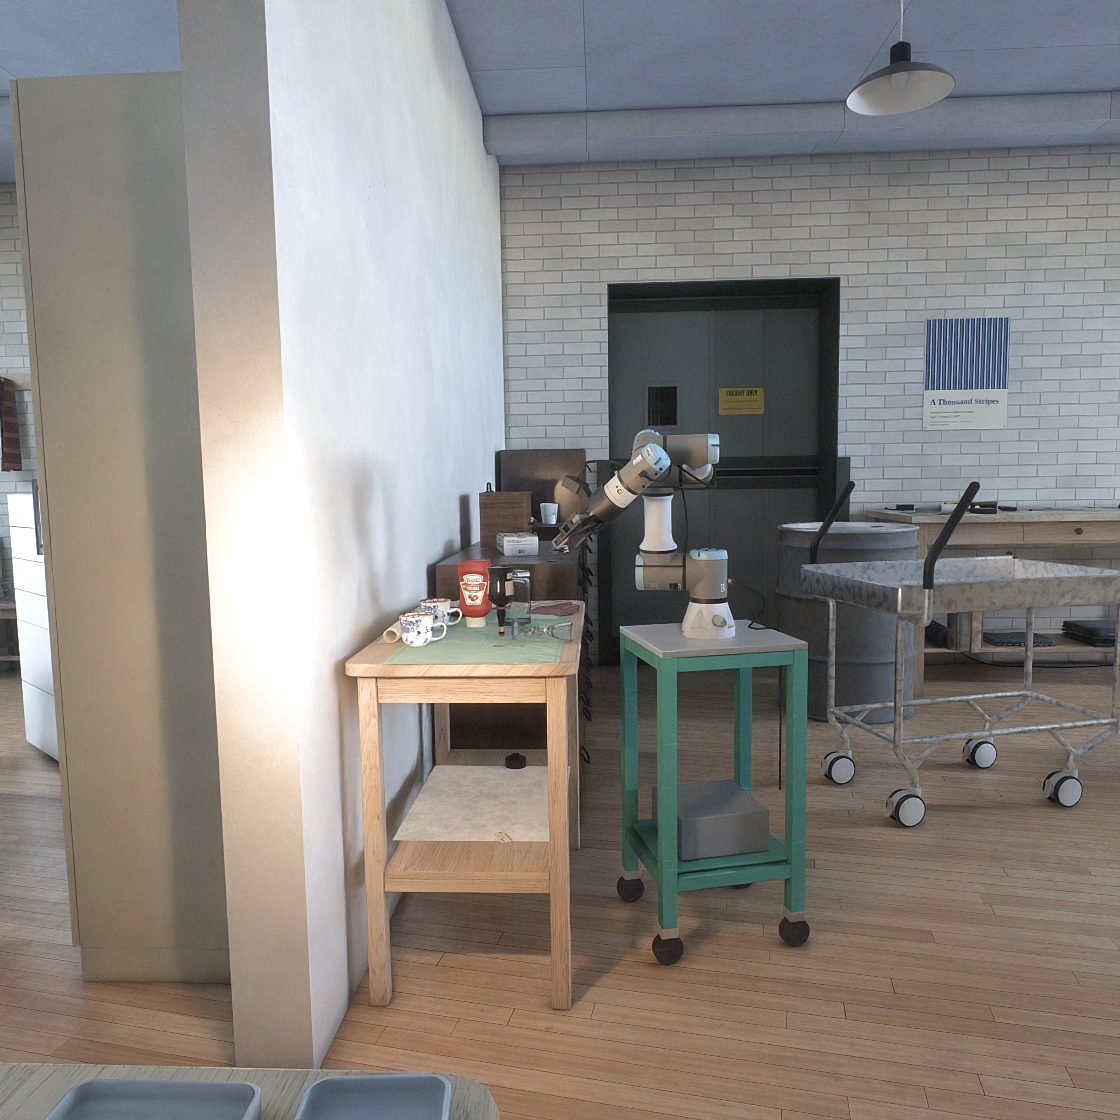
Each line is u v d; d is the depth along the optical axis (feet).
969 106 13.071
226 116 4.710
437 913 7.211
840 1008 5.850
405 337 7.932
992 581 8.444
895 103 10.124
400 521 7.655
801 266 15.569
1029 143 14.994
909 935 6.753
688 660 6.194
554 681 5.659
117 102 5.683
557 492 14.523
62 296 5.829
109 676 6.075
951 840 8.468
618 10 10.483
